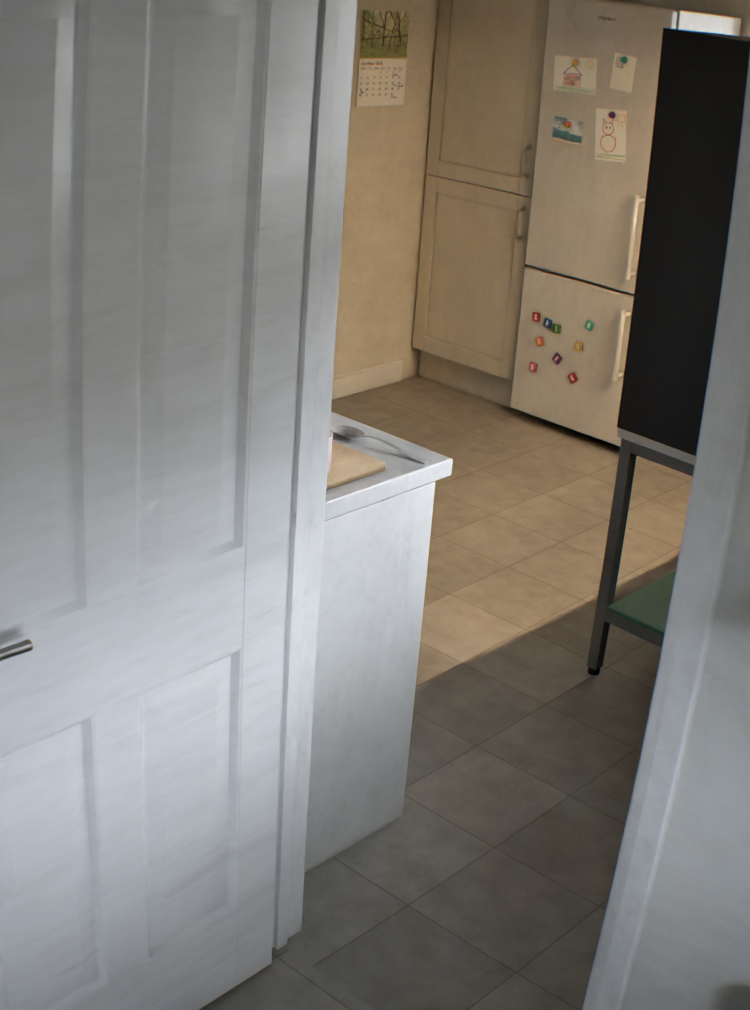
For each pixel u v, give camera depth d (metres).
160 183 1.758
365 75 5.337
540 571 4.381
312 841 2.852
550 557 4.487
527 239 5.481
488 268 5.714
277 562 2.196
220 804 2.293
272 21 1.802
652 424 3.397
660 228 3.230
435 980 2.572
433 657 3.811
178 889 2.270
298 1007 2.474
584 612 4.128
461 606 4.115
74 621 1.882
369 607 2.727
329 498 2.536
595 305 5.325
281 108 1.874
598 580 4.346
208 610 2.101
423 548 2.802
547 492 5.020
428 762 3.314
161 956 2.286
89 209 1.672
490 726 3.488
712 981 1.793
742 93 2.960
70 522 1.835
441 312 5.965
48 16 1.523
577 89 5.105
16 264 1.616
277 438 2.099
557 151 5.255
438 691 3.638
